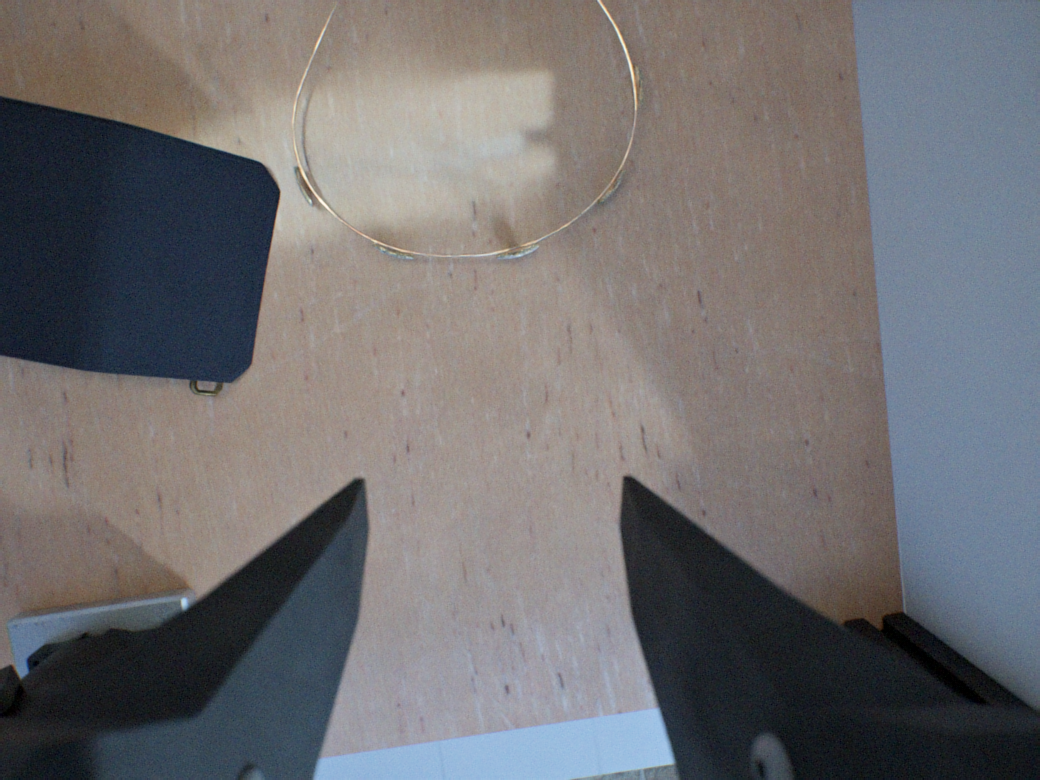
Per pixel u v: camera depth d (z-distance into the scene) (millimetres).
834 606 362
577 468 352
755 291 345
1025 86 238
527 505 353
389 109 332
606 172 338
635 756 371
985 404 280
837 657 77
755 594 89
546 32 331
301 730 96
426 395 346
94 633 341
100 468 346
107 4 324
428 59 330
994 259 264
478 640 359
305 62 329
